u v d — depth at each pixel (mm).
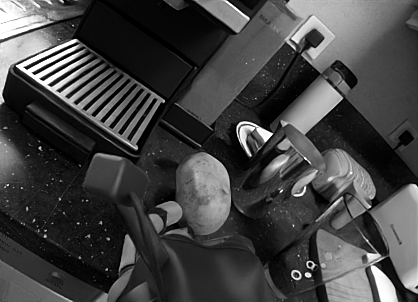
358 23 635
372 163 830
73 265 222
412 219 624
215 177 296
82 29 348
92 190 108
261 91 749
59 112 256
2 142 234
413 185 681
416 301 645
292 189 369
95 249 231
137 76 380
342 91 606
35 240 209
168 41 355
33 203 219
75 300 306
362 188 588
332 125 780
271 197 379
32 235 206
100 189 107
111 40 355
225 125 591
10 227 205
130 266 166
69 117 258
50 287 297
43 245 212
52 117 251
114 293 140
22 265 278
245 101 769
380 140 789
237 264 134
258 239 393
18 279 302
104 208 267
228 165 484
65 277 275
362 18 627
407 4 587
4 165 221
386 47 656
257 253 370
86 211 251
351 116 759
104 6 330
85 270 223
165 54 361
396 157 814
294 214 517
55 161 264
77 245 222
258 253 371
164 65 369
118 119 362
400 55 661
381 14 613
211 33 345
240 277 129
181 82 401
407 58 662
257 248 377
